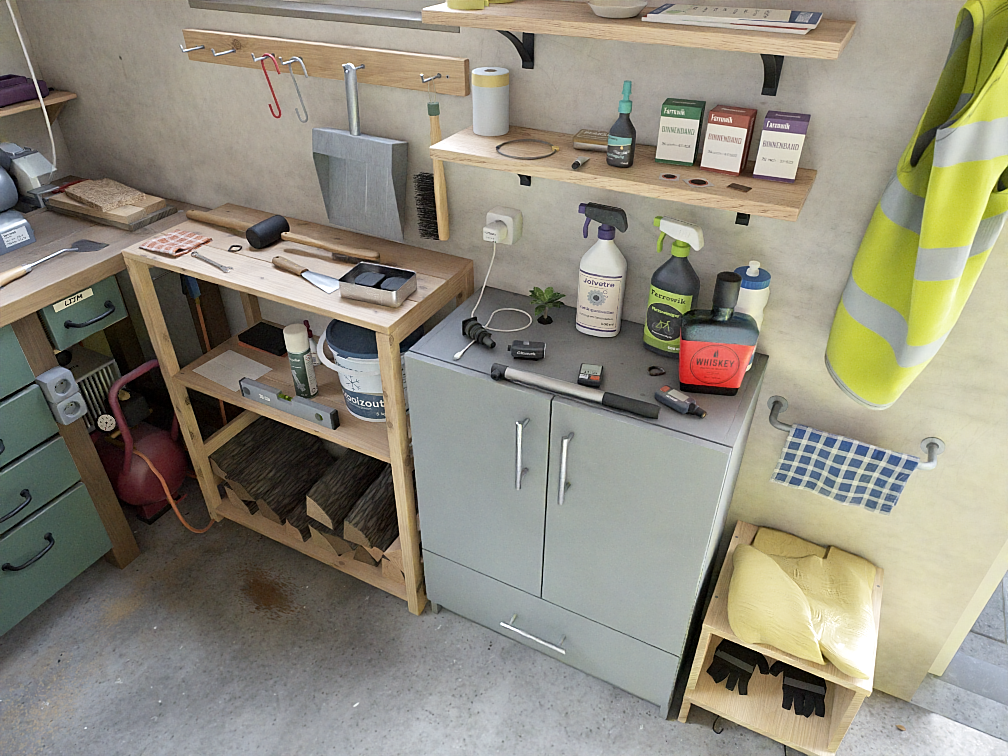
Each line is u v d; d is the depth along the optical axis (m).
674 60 1.234
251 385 1.781
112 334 2.409
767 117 1.125
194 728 1.685
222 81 1.743
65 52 1.955
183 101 1.840
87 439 1.850
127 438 1.908
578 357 1.429
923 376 1.313
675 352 1.412
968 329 1.235
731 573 1.558
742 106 1.221
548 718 1.704
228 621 1.928
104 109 2.001
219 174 1.918
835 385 1.403
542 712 1.716
